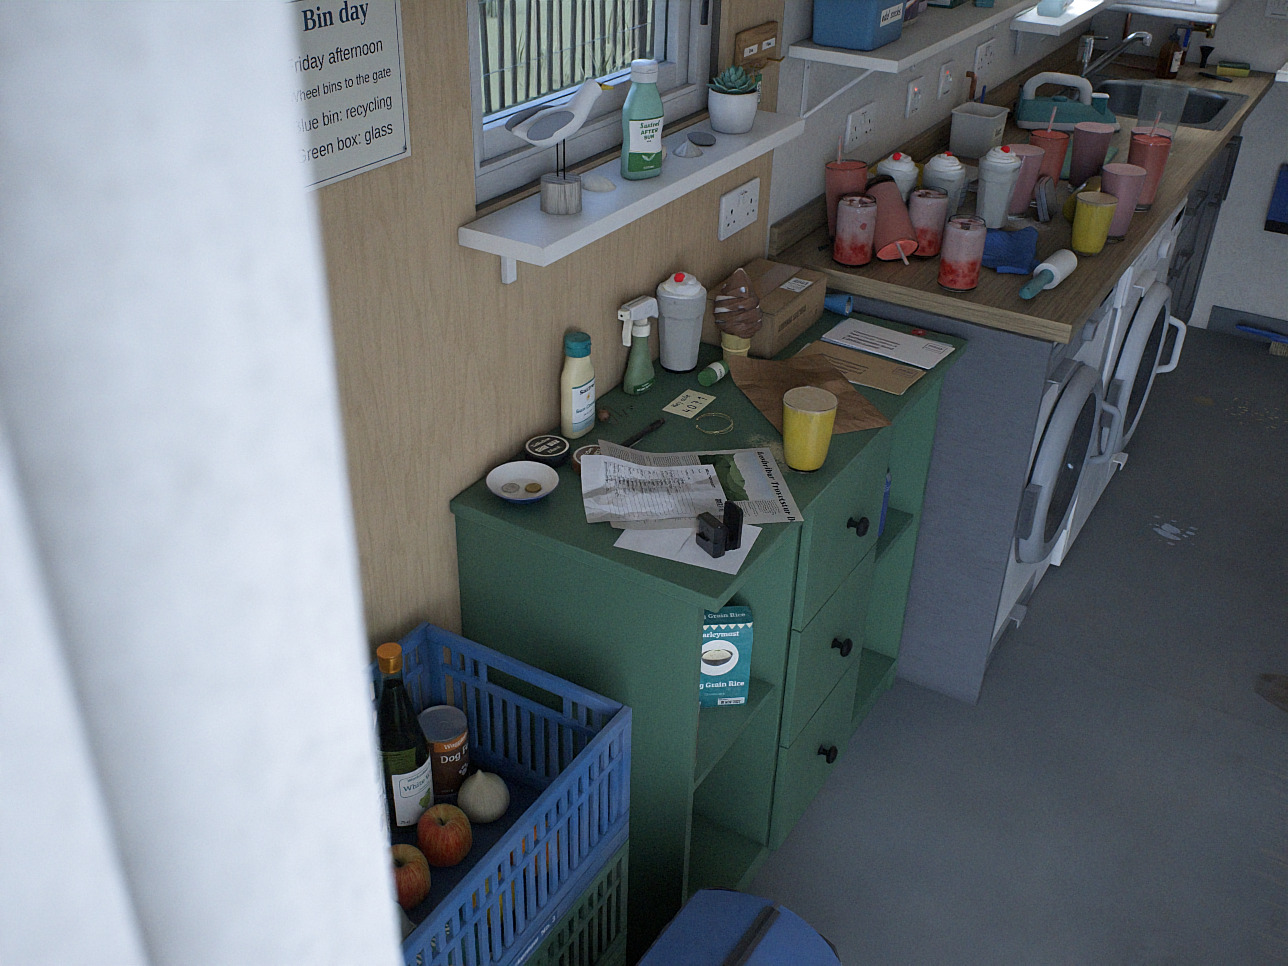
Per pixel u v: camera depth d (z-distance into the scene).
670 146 2.011
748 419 2.071
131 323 0.123
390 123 1.494
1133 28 4.275
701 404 2.110
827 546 2.018
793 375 2.208
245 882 0.164
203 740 0.150
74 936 0.124
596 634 1.803
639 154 1.832
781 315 2.252
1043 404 2.477
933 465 2.552
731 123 2.066
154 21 0.116
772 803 2.246
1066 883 2.336
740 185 2.354
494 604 1.895
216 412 0.136
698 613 1.679
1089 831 2.449
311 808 0.172
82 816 0.120
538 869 1.554
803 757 2.260
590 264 1.982
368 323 1.571
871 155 2.899
